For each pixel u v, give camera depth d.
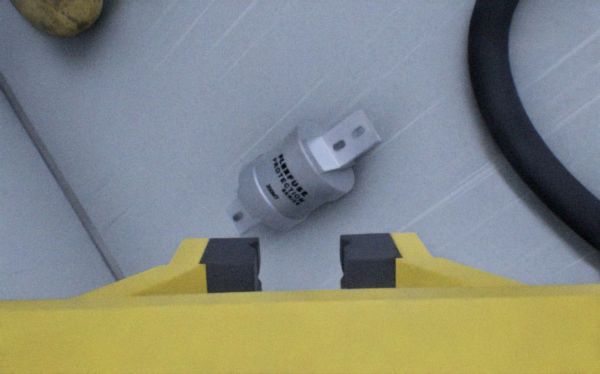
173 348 0.053
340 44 0.207
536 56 0.177
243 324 0.056
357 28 0.203
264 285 0.236
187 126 0.244
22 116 0.290
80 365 0.050
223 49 0.231
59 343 0.054
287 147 0.191
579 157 0.175
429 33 0.191
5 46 0.293
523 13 0.177
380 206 0.207
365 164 0.208
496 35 0.170
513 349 0.051
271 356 0.051
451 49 0.189
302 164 0.187
